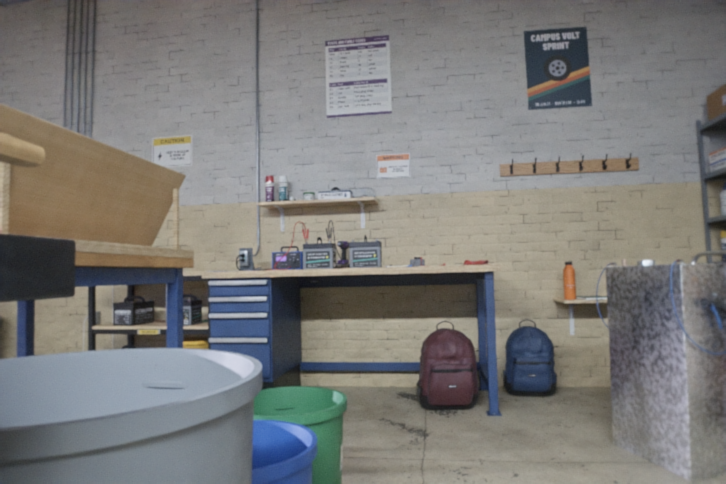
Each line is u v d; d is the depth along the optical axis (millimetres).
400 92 3697
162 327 3322
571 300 3142
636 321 2104
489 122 3586
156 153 3956
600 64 3495
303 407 1733
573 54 3523
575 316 3415
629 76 3460
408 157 3649
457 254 3561
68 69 4136
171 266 1673
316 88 3795
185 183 3906
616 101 3463
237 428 643
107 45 4093
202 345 3422
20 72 4208
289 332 3366
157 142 3961
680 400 1865
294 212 3759
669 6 3447
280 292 3203
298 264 3447
